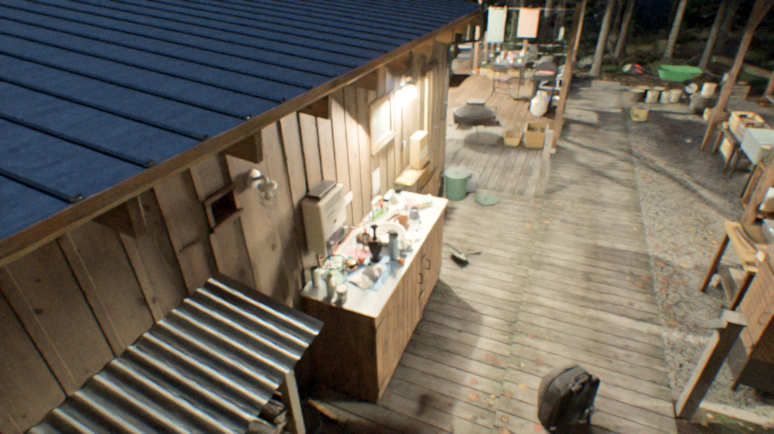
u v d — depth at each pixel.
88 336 1.582
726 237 3.871
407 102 4.248
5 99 1.617
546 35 12.400
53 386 1.495
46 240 1.052
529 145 7.458
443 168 6.095
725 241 3.891
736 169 6.138
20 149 1.306
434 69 4.861
